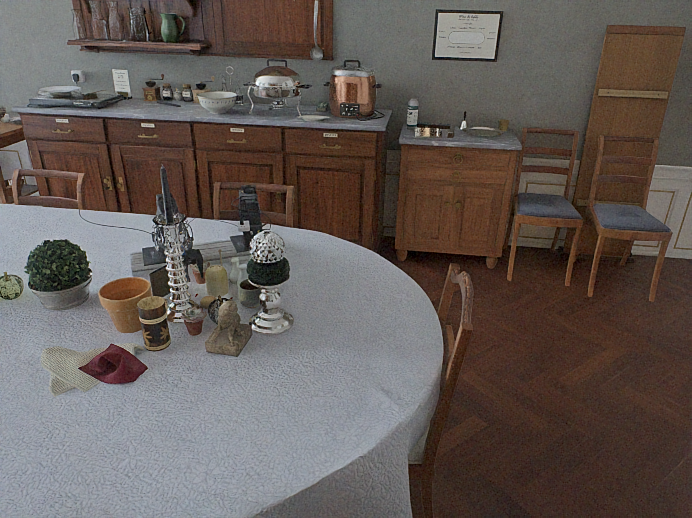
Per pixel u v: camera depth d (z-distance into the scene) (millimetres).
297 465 1144
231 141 3324
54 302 1653
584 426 2297
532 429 2275
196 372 1418
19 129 3765
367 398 1340
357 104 3285
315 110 3581
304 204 3481
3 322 1613
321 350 1518
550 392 2492
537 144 3656
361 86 3274
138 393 1340
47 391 1339
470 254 3578
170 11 3605
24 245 2100
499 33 3382
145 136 3391
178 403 1310
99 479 1099
